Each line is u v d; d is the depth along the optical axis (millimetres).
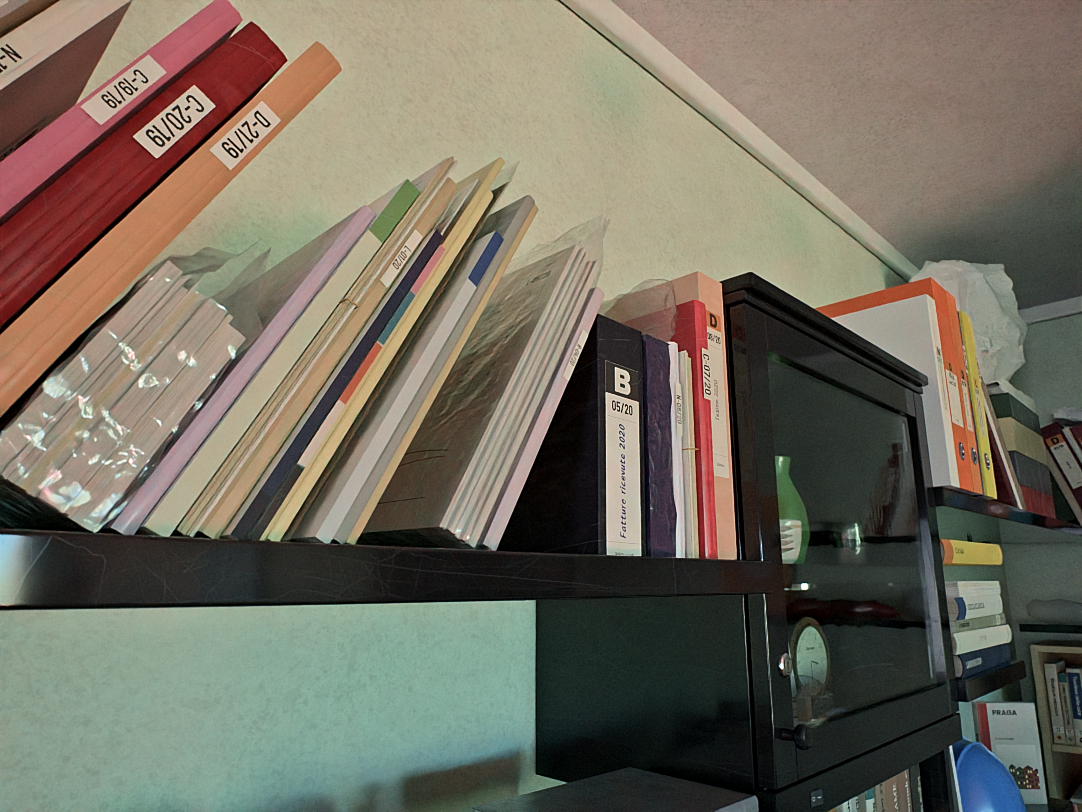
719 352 732
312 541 382
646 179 1222
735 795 626
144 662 569
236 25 406
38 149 320
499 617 836
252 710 622
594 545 557
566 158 1073
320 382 404
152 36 656
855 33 1263
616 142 1176
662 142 1281
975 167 1674
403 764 717
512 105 1004
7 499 340
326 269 423
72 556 278
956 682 1019
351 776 676
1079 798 2031
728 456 711
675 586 554
